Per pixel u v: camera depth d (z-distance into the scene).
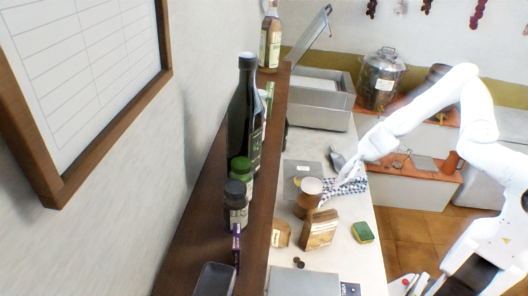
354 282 0.964
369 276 1.065
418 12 2.207
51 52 0.180
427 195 2.437
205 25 0.555
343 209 1.324
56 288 0.228
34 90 0.171
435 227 2.406
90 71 0.224
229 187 0.480
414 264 2.109
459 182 2.293
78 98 0.215
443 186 2.357
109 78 0.253
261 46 1.038
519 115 2.366
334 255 1.131
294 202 1.337
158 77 0.346
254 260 0.492
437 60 2.423
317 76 1.925
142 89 0.320
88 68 0.221
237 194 0.470
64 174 0.208
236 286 0.452
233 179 0.495
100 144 0.240
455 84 0.918
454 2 2.121
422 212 2.537
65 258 0.238
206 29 0.566
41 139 0.171
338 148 1.685
